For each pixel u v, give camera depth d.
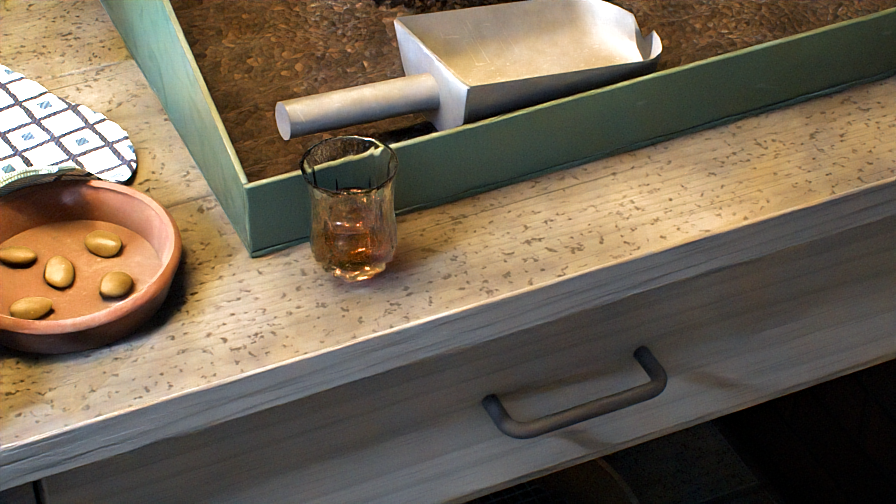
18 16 1.344
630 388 1.192
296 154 1.194
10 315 1.102
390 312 1.108
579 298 1.144
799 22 1.297
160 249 1.137
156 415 1.062
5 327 1.068
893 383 1.921
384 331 1.097
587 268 1.136
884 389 1.940
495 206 1.180
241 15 1.312
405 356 1.114
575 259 1.142
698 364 1.252
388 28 1.293
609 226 1.165
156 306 1.103
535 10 1.261
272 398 1.090
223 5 1.317
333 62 1.268
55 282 1.115
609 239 1.155
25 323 1.065
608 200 1.183
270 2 1.325
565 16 1.270
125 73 1.291
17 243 1.150
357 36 1.290
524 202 1.183
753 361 1.272
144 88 1.278
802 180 1.196
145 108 1.261
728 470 1.877
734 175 1.200
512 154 1.182
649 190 1.190
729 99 1.230
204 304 1.116
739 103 1.235
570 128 1.189
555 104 1.174
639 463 1.885
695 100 1.218
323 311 1.110
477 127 1.159
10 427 1.043
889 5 1.315
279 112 1.161
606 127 1.201
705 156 1.215
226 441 1.122
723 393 1.278
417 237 1.159
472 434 1.203
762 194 1.186
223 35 1.298
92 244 1.140
